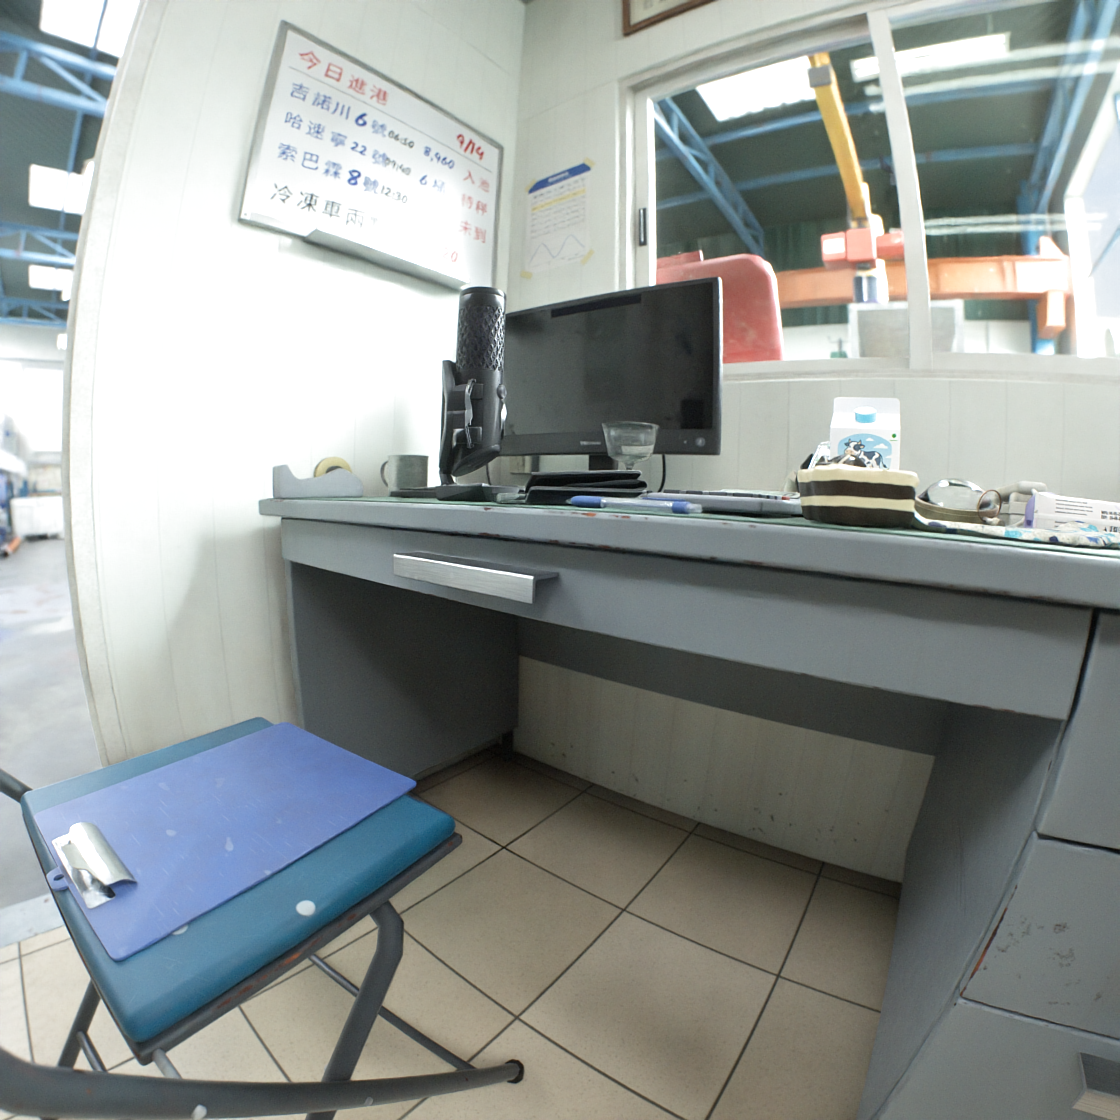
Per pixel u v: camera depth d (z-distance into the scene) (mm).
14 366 8130
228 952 245
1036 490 491
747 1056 514
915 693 285
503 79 1149
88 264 561
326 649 914
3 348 7840
